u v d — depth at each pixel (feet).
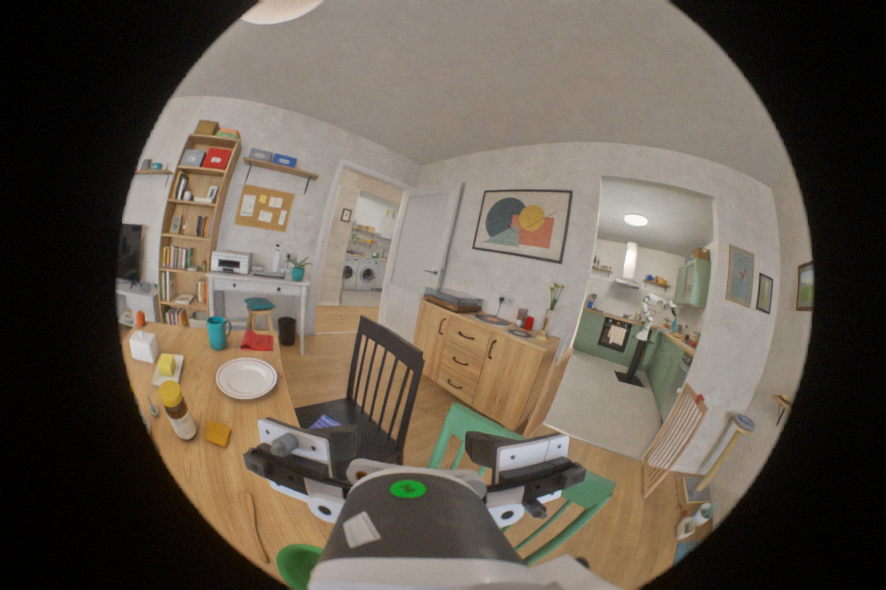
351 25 1.514
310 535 0.302
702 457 1.673
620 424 4.954
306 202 5.985
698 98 1.069
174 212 1.718
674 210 5.681
